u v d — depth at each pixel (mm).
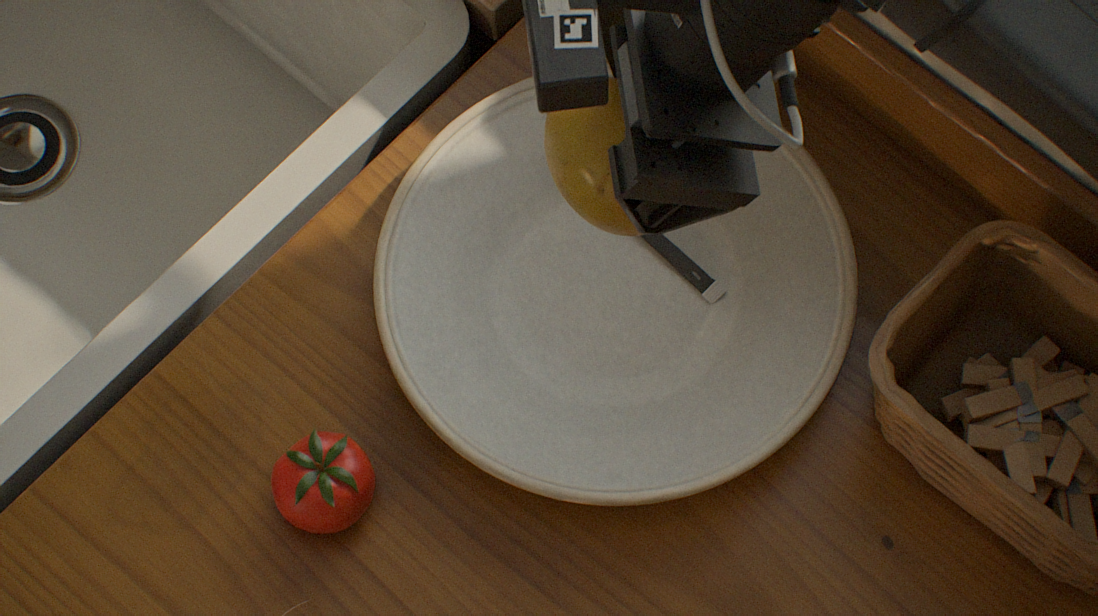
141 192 1676
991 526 1295
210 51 1723
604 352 1341
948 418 1317
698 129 1049
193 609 1298
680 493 1277
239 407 1347
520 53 1441
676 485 1281
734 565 1303
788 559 1304
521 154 1380
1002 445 1287
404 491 1324
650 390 1329
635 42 1053
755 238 1359
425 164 1368
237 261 1398
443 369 1322
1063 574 1274
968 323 1353
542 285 1359
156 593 1302
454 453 1333
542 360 1339
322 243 1390
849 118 1418
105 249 1657
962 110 1340
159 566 1309
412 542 1312
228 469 1332
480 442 1299
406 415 1343
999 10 895
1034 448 1286
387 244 1346
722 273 1360
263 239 1406
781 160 1369
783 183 1365
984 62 909
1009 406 1295
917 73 1350
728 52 1026
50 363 1622
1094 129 894
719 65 993
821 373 1309
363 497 1289
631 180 1054
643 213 1135
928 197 1395
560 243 1370
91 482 1330
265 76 1713
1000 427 1293
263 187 1417
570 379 1334
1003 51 897
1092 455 1282
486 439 1301
